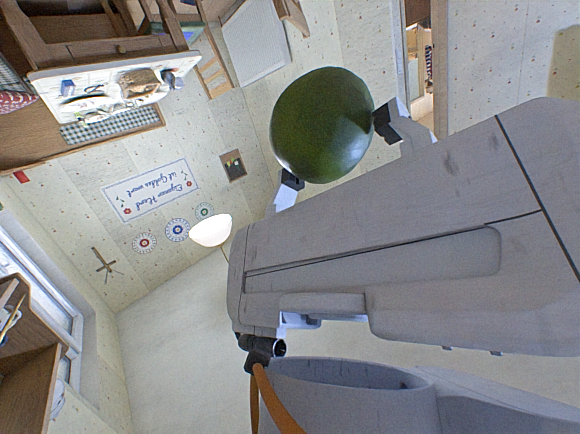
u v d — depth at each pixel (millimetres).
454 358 1252
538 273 58
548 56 1839
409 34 5031
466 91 2292
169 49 1169
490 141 78
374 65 1775
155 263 2707
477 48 2099
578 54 1737
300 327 142
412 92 9203
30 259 1696
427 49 6165
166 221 2718
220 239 1836
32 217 1988
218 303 2193
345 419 74
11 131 1863
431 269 81
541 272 58
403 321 71
